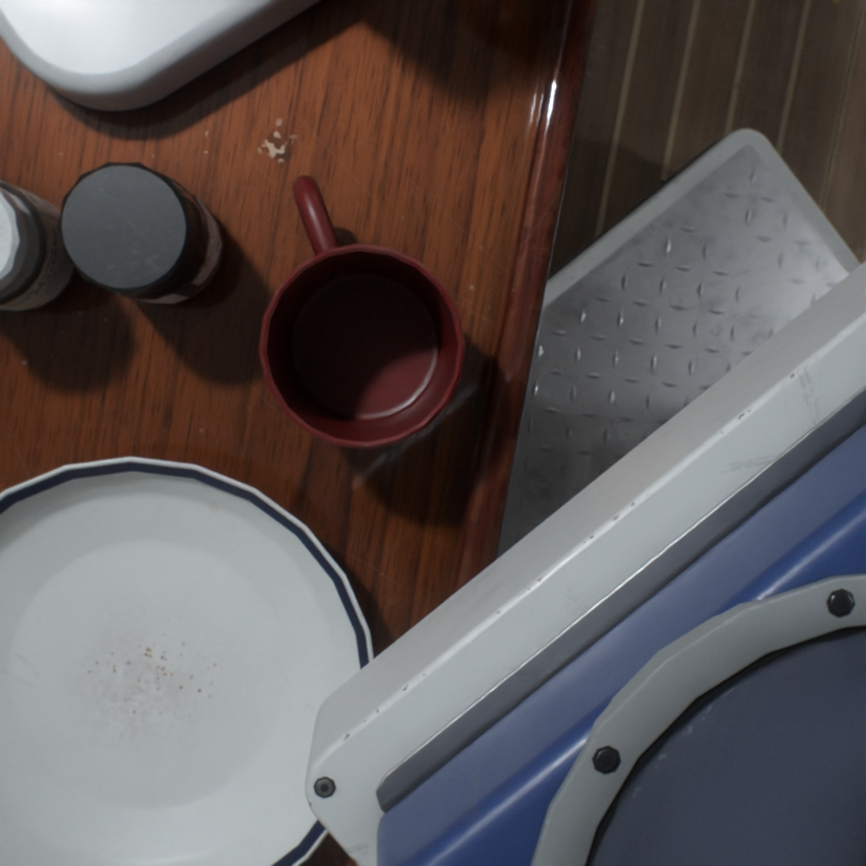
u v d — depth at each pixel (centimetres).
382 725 25.7
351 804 25.8
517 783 22.1
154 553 50.9
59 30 45.4
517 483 108.5
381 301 50.7
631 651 23.6
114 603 51.0
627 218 107.5
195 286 47.4
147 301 47.2
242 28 46.8
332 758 25.7
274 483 51.4
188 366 50.8
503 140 50.9
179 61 46.3
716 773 19.4
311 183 43.3
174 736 51.6
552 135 48.0
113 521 50.2
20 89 49.4
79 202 41.5
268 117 50.1
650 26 124.1
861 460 23.8
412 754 25.7
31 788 50.9
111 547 50.7
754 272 108.4
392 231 50.9
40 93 49.4
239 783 51.8
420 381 51.1
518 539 108.9
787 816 17.9
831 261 108.8
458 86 50.6
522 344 48.7
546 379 107.9
